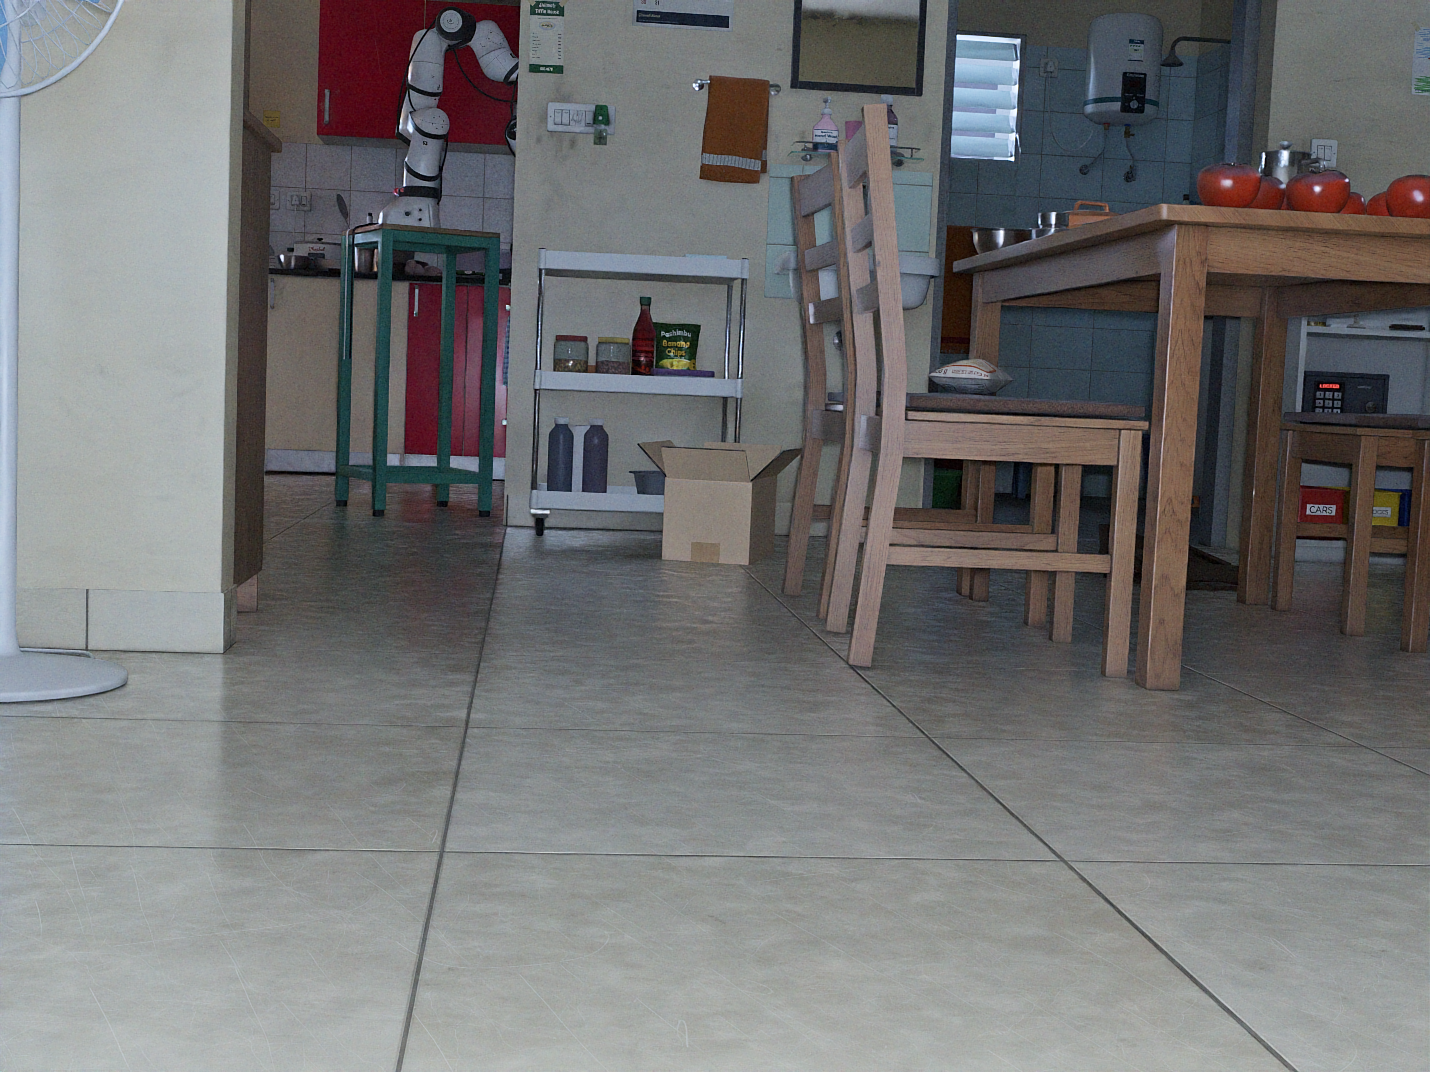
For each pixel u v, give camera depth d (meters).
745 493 4.460
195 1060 1.132
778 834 1.775
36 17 2.372
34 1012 1.202
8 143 2.338
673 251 5.308
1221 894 1.624
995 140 8.355
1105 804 1.969
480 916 1.462
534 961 1.355
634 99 5.255
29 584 2.699
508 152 7.974
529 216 5.255
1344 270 2.753
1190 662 3.096
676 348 5.206
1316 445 3.778
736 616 3.454
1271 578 4.715
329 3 7.600
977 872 1.664
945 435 2.851
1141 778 2.115
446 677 2.613
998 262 3.642
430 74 5.573
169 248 2.675
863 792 1.978
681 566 4.363
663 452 4.426
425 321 7.485
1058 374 8.413
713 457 4.407
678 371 5.014
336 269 7.447
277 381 7.444
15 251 2.359
